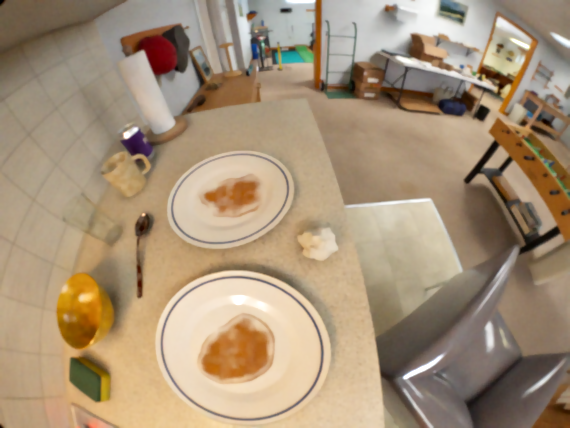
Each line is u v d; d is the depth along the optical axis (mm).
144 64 347
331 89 2666
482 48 1605
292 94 2575
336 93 2555
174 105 850
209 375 212
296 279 298
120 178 358
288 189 370
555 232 627
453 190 1497
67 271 285
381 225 1347
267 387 204
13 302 126
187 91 979
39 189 227
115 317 257
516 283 959
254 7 3591
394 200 1462
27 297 162
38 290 194
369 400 185
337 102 2389
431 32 1650
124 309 267
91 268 309
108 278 299
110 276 301
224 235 330
